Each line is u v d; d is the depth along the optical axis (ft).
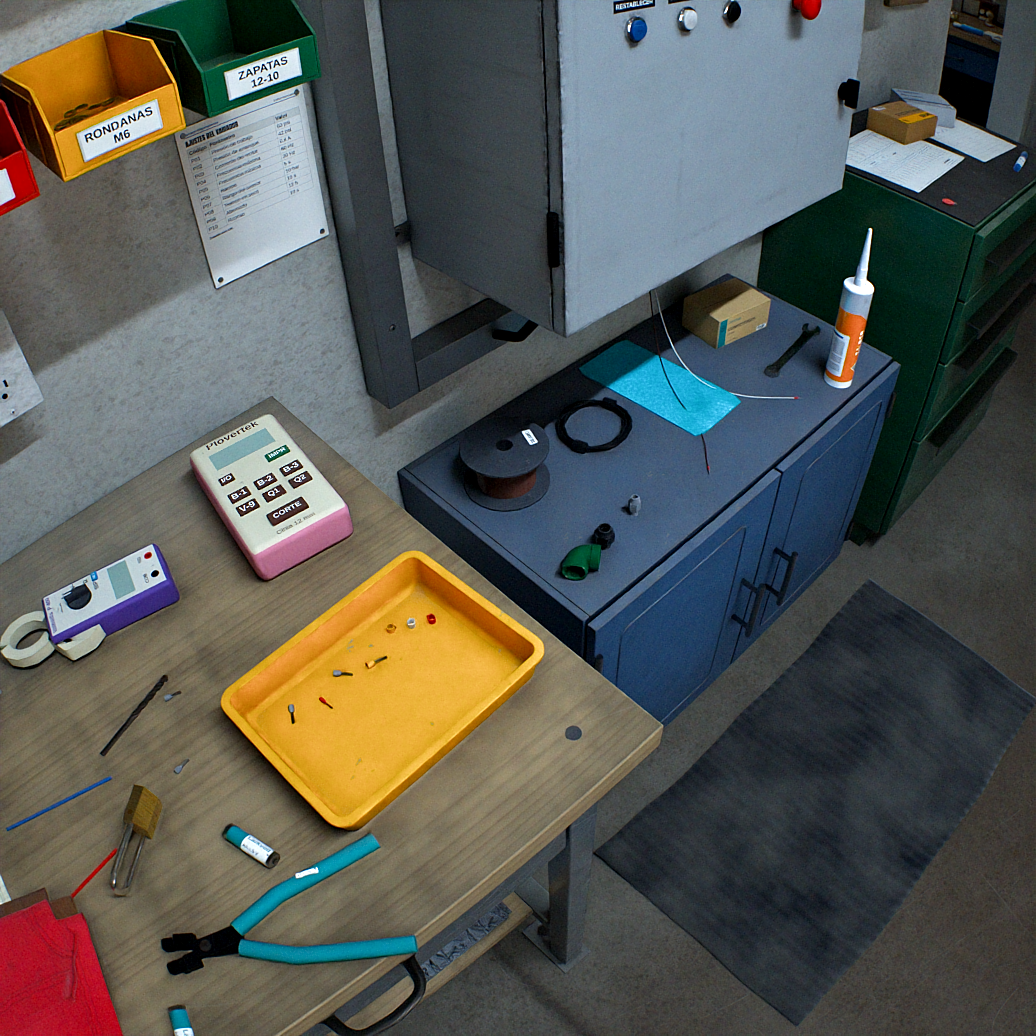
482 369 4.112
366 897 1.917
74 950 1.716
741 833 4.709
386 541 2.720
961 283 4.310
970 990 3.807
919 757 4.921
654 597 3.642
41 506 2.763
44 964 1.689
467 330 3.669
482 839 2.020
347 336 3.403
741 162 3.052
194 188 2.529
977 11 10.225
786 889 4.428
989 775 4.761
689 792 4.928
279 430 2.890
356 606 2.426
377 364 3.415
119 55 1.920
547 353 4.397
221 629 2.503
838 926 4.223
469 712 2.133
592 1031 3.952
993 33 9.572
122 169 2.313
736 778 4.959
